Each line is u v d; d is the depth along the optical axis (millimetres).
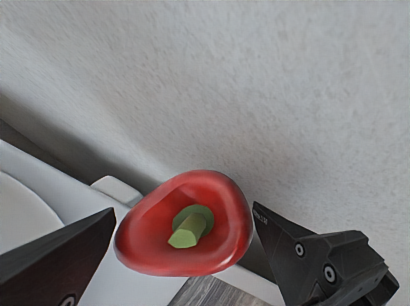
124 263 77
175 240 75
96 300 158
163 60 86
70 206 176
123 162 239
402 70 55
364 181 97
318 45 58
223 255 91
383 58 54
